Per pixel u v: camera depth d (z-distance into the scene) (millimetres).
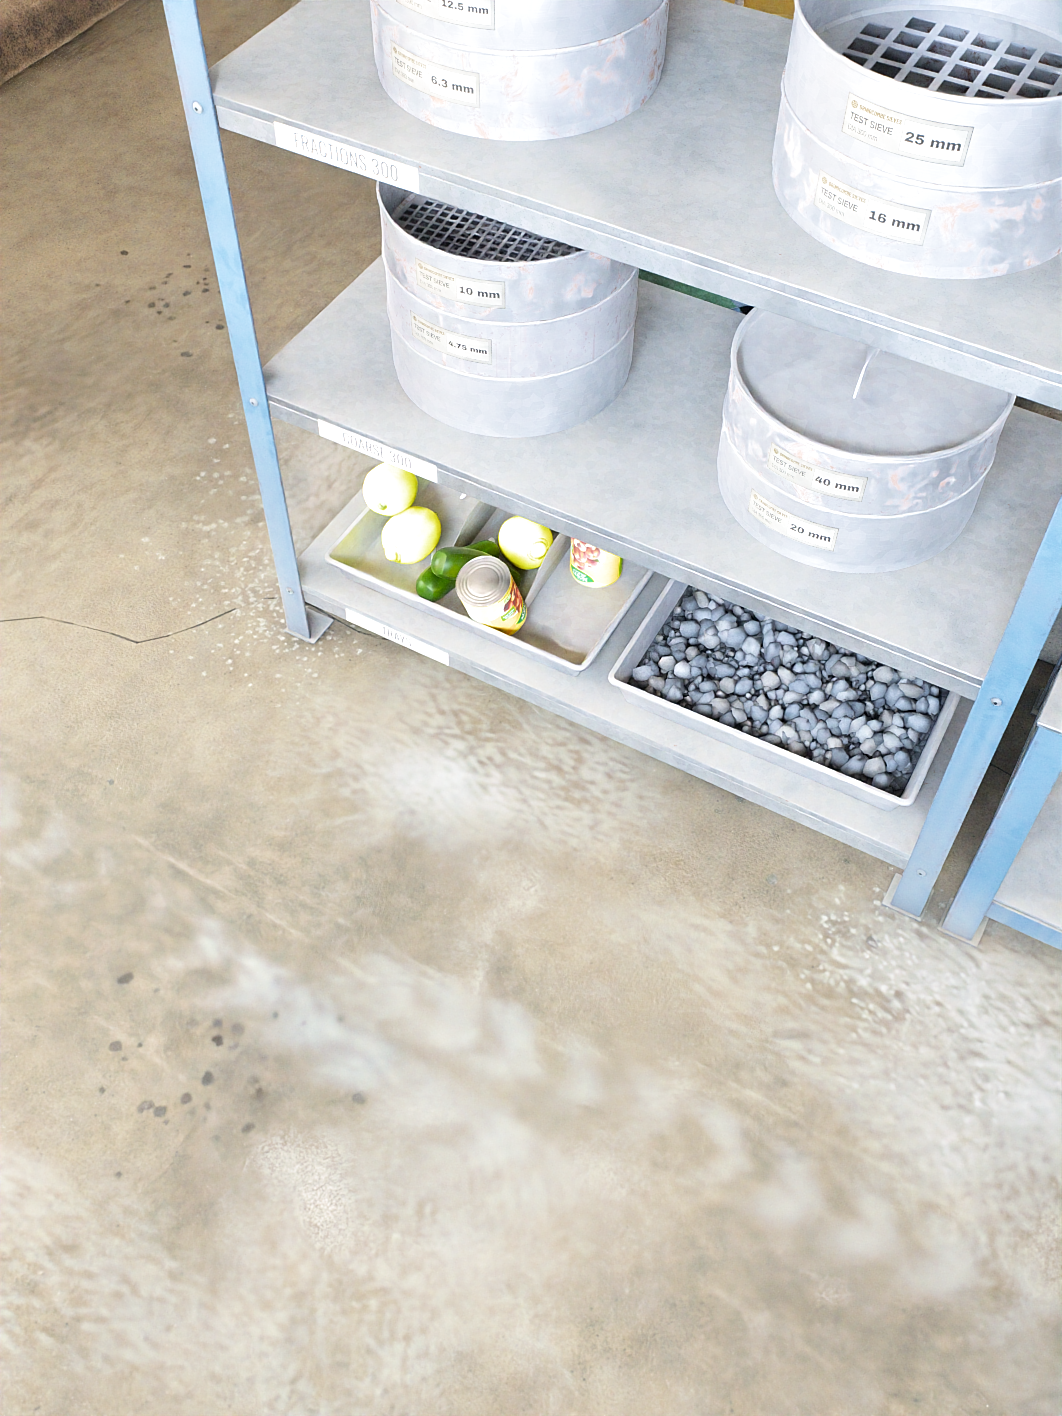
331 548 2004
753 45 1510
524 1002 1765
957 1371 1509
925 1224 1603
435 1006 1761
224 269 1618
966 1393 1496
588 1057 1722
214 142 1483
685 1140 1660
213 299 2623
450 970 1791
